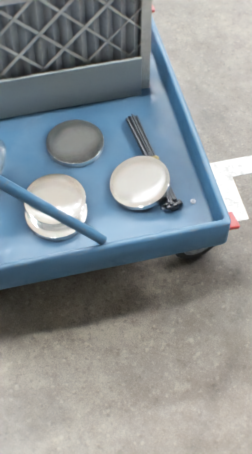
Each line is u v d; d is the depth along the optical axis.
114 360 1.108
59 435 1.039
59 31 1.137
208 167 1.105
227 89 1.445
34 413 1.058
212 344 1.123
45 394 1.075
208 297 1.171
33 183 1.122
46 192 1.112
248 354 1.113
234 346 1.121
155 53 1.298
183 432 1.042
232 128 1.384
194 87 1.448
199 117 1.401
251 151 1.351
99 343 1.124
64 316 1.151
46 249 1.075
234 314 1.153
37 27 1.104
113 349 1.118
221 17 1.574
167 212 1.115
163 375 1.093
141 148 1.179
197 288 1.181
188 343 1.124
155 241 1.036
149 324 1.143
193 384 1.085
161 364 1.104
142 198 1.108
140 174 1.132
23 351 1.116
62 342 1.125
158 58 1.281
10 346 1.121
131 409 1.062
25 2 1.070
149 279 1.191
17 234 1.091
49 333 1.134
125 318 1.149
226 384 1.085
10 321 1.146
